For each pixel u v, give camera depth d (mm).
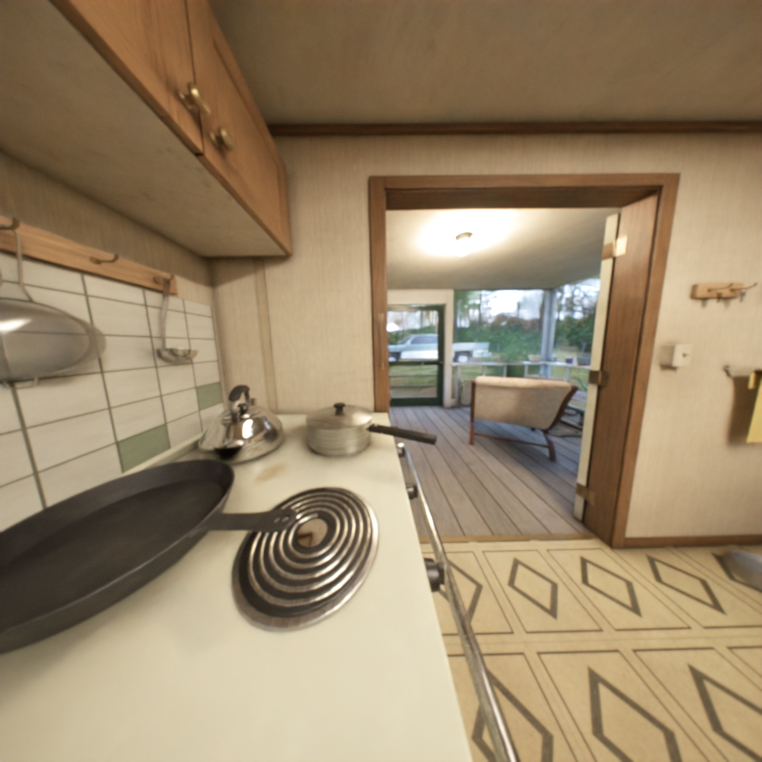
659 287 761
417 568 242
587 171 718
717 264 763
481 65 540
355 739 138
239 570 238
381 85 579
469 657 236
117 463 458
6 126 288
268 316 771
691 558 863
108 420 445
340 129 678
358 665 169
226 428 468
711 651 604
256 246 644
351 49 507
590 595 742
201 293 706
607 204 807
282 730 141
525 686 548
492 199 768
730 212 740
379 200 712
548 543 937
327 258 747
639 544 912
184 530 286
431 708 149
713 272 767
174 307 603
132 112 274
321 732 140
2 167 326
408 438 453
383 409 812
